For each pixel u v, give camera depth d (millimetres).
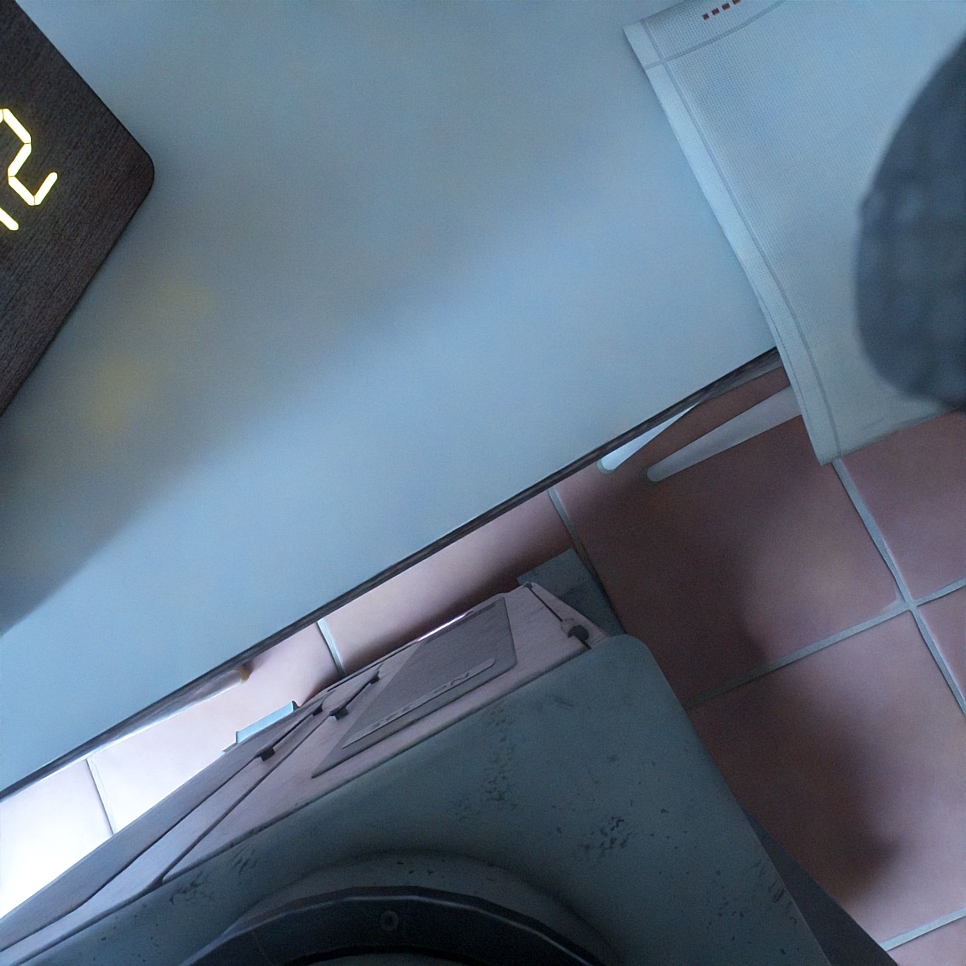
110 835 977
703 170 253
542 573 868
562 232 263
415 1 276
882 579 956
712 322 256
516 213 265
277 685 985
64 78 213
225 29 279
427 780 206
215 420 262
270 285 267
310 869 205
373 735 277
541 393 257
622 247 261
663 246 260
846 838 924
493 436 256
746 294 256
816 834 927
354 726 335
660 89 259
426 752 208
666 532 979
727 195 252
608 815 202
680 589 969
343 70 275
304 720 537
